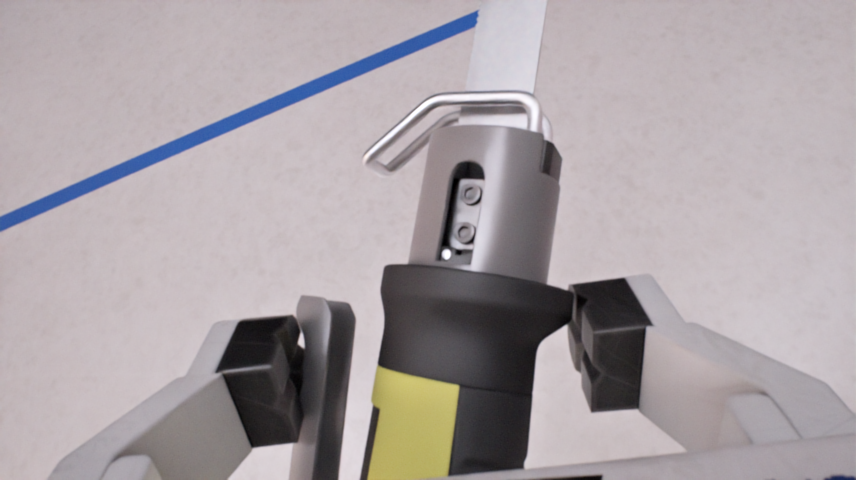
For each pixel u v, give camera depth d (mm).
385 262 318
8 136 422
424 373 87
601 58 351
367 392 288
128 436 77
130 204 371
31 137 417
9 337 343
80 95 427
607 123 330
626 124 328
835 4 337
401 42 388
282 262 330
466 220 97
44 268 361
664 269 287
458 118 112
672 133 320
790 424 66
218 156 374
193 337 320
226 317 321
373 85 376
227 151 375
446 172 96
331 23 409
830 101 310
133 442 76
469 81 108
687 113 323
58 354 332
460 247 96
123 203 372
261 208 350
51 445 307
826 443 55
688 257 287
